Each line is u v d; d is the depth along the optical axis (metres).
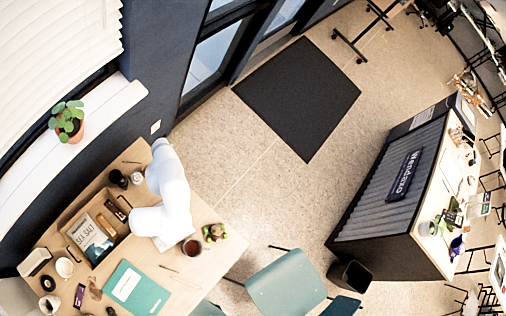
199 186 2.010
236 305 1.831
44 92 0.567
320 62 2.853
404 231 1.510
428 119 2.320
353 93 2.898
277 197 2.211
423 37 4.303
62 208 1.181
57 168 0.751
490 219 3.569
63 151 0.775
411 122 2.633
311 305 1.564
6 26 0.316
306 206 2.282
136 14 0.641
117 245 1.007
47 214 1.042
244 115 2.323
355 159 2.632
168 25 0.832
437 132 2.023
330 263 2.205
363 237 1.852
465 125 2.015
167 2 0.710
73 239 0.942
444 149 1.766
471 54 4.887
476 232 3.255
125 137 1.319
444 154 1.740
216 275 1.165
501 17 3.673
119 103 0.901
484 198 1.610
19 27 0.339
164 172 0.751
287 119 2.458
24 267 0.732
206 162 2.084
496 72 4.628
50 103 0.624
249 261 1.973
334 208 2.378
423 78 3.718
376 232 1.764
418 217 1.453
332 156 2.535
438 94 3.783
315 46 2.914
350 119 2.768
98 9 0.546
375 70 3.224
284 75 2.606
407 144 2.397
